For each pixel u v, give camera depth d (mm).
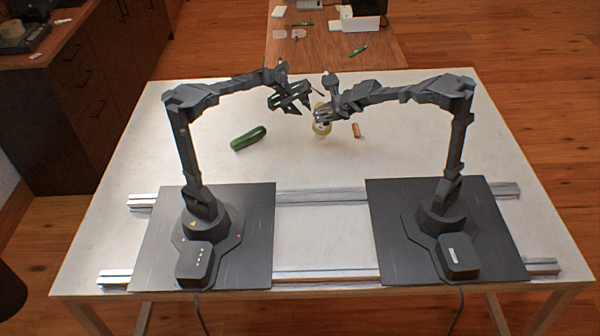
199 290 1062
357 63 2049
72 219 2381
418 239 1142
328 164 1456
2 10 2299
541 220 1234
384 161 1453
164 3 3706
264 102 1747
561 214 2232
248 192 1314
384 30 2290
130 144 1591
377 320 1859
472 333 1792
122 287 1124
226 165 1478
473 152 1463
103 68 2516
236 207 1271
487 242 1133
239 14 4302
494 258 1096
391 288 1104
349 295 1148
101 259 1212
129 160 1524
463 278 1040
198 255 1086
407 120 1612
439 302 1905
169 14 4080
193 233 1122
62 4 2370
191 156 998
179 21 4255
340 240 1220
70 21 2212
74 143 2236
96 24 2448
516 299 1894
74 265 1201
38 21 2184
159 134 1626
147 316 1694
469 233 1147
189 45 3859
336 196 1292
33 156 2297
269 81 1164
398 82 1807
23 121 2129
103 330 1334
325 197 1292
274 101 1298
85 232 1288
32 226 2357
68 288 1146
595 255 2037
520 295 1907
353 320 1865
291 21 2429
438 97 906
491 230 1162
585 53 3425
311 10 2527
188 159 1004
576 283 1093
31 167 2354
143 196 1332
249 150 1530
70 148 2260
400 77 1835
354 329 1834
